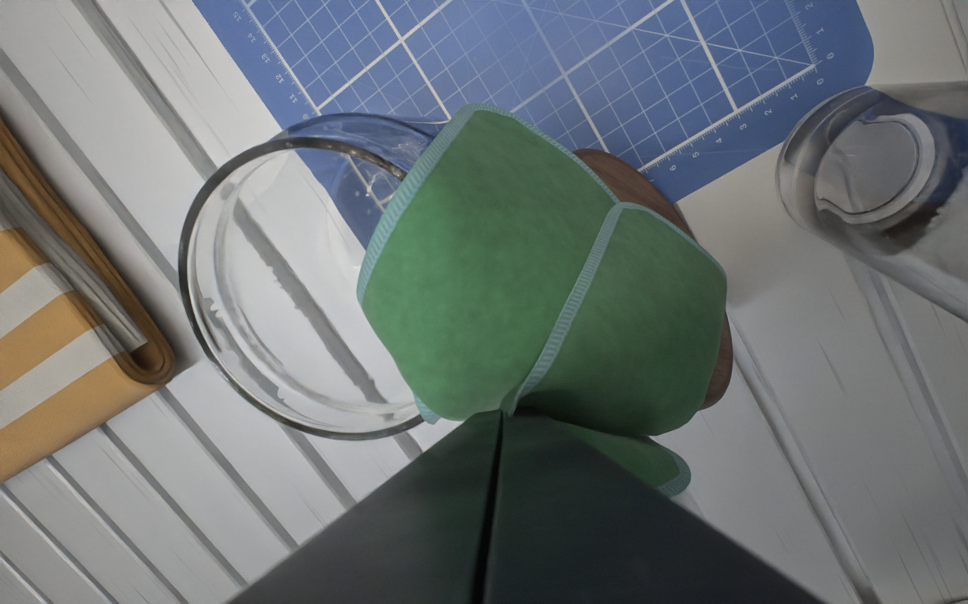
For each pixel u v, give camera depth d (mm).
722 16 191
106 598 386
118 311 263
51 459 347
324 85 224
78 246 264
